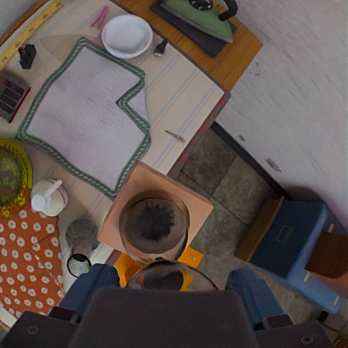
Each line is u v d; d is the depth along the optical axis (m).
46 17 0.473
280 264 1.156
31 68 0.476
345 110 0.705
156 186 0.218
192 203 0.227
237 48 0.667
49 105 0.493
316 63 0.642
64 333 0.055
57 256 0.487
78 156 0.512
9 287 0.448
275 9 0.570
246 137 1.356
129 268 1.318
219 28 0.585
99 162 0.532
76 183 0.517
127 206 0.228
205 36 0.613
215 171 1.528
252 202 1.617
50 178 0.497
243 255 1.477
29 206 0.478
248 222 1.606
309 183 1.292
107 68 0.534
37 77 0.482
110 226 0.220
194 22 0.584
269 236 1.371
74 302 0.079
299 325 0.059
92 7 0.520
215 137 1.530
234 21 0.669
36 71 0.481
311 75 0.699
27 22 0.462
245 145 1.442
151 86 0.573
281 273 1.106
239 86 1.019
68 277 0.503
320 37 0.547
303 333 0.055
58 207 0.408
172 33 0.601
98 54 0.528
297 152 1.138
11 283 0.451
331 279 0.910
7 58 0.445
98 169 0.532
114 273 0.113
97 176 0.530
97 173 0.530
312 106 0.817
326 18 0.476
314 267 1.028
